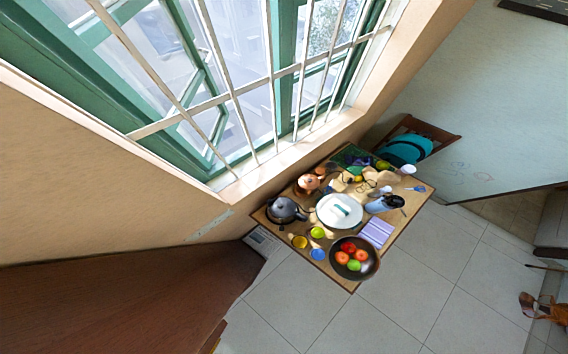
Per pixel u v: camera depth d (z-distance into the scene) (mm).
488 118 1010
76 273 279
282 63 480
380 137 1609
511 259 1606
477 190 1436
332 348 1226
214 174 693
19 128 145
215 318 402
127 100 328
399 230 948
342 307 1346
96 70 270
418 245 1613
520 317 1390
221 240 1035
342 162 1141
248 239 1414
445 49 890
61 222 238
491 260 1590
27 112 141
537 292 1486
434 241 1641
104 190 244
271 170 749
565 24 638
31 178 177
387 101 1122
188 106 522
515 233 1732
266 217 914
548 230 1679
